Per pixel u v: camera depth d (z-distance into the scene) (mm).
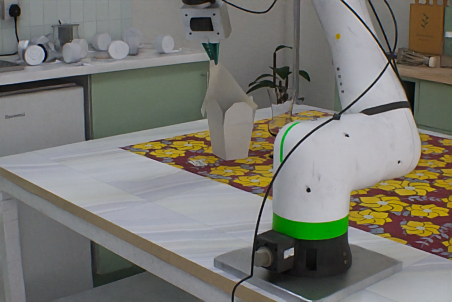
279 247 1198
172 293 2312
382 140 1253
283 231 1242
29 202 1868
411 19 3099
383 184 1800
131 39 2778
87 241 2700
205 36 1860
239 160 2015
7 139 2412
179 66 2812
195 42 3582
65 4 3078
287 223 1232
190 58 2813
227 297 1298
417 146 1311
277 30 3920
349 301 1179
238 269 1265
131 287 2352
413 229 1494
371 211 1605
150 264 1472
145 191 1749
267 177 1859
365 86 1315
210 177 1858
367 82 1315
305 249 1226
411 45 3125
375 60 1328
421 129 2399
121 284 2373
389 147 1267
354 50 1338
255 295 1222
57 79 2688
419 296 1191
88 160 2017
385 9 3401
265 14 3841
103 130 2648
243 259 1306
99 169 1930
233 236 1466
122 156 2058
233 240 1445
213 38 1855
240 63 3796
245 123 1998
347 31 1350
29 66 2532
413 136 1305
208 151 2109
